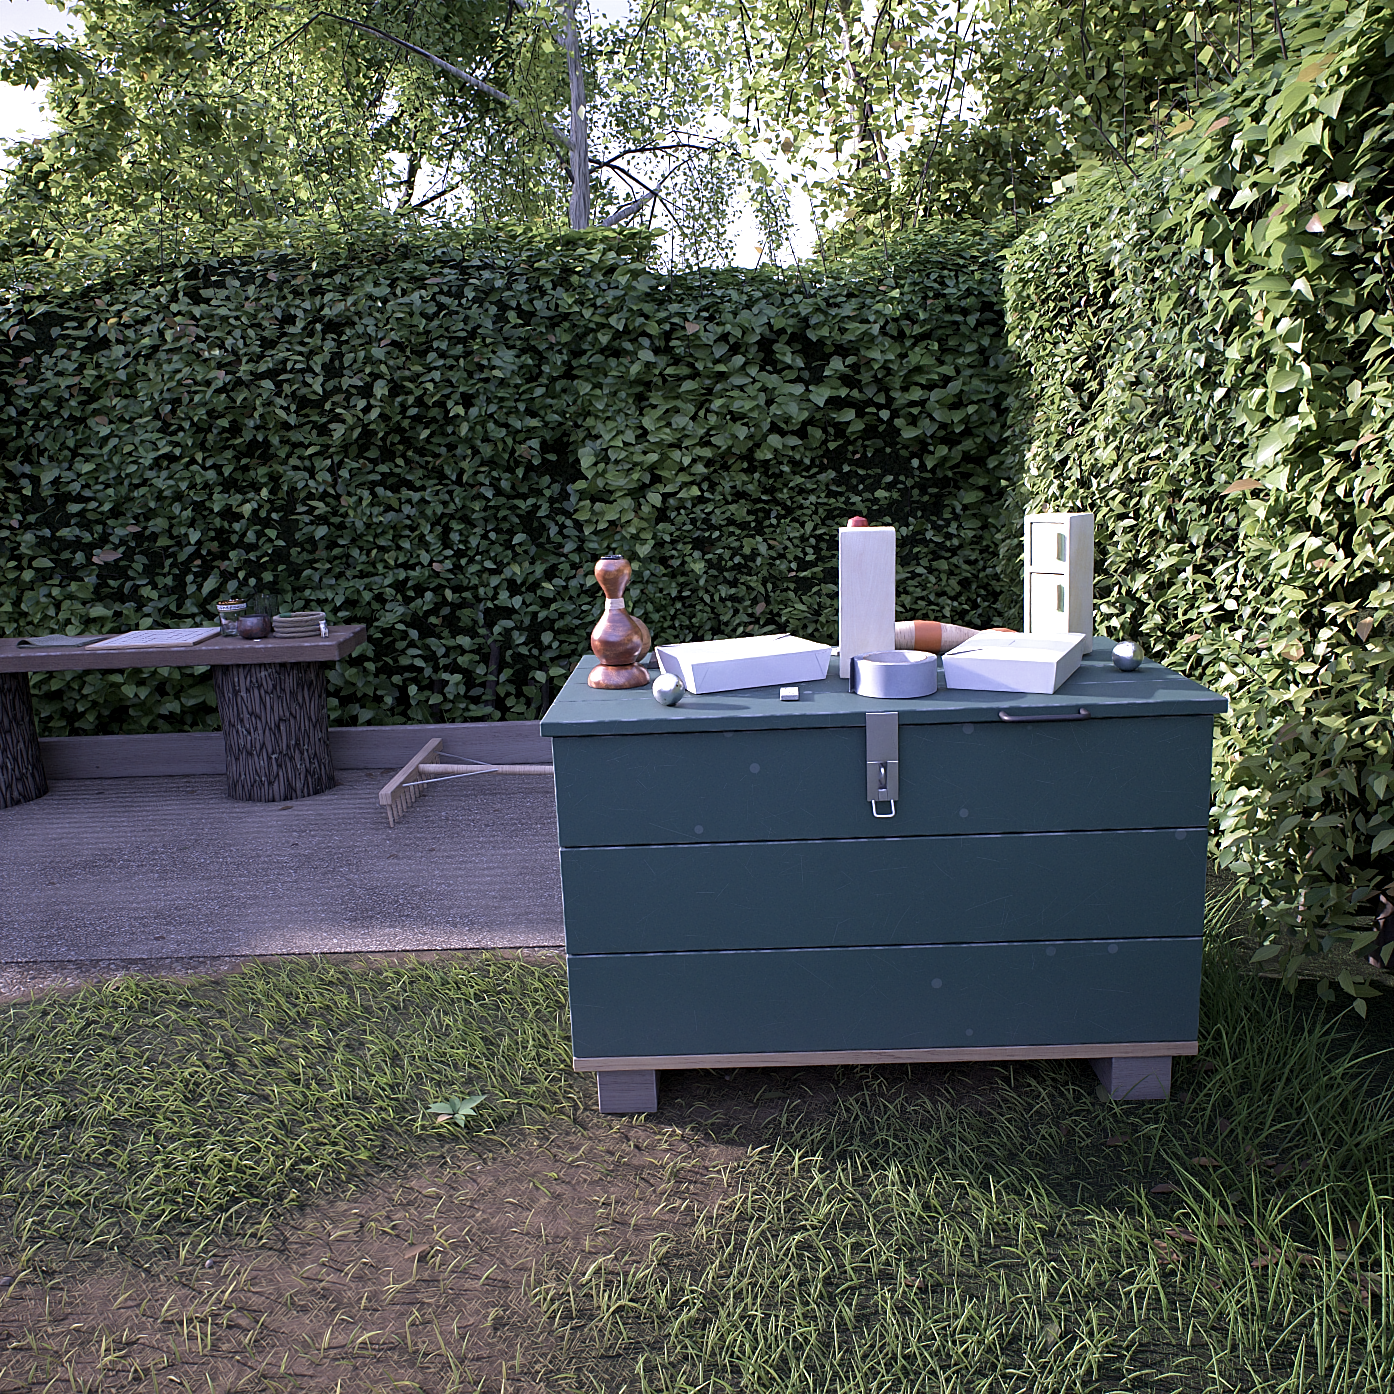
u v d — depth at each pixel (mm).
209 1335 1251
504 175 12416
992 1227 1387
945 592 3856
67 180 6542
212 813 3140
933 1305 1267
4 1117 1712
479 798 3175
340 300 3583
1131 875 1558
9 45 6268
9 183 7472
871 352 3549
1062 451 2786
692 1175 1509
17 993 2116
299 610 3723
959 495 3749
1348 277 1854
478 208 3806
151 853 2837
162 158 7350
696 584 3695
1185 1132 1494
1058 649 1610
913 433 3599
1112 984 1590
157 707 3796
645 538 3658
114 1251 1409
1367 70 1772
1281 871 2062
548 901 2432
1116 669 1700
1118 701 1503
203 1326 1281
